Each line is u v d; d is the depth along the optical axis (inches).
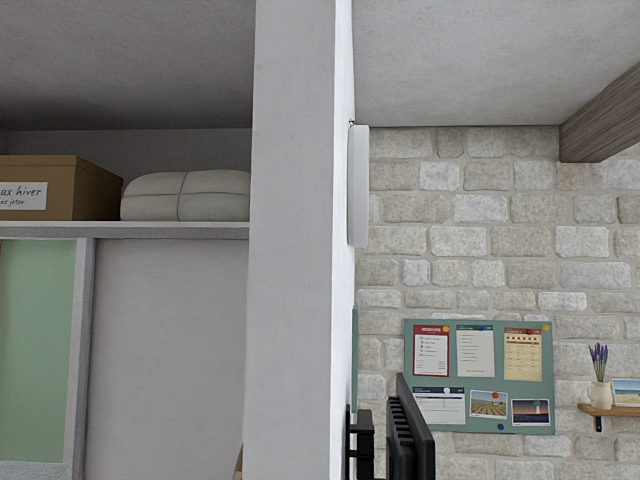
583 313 79.62
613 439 77.40
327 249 18.22
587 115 71.99
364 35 54.05
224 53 58.76
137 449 60.15
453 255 81.84
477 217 82.01
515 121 81.11
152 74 64.99
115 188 78.94
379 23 51.54
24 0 48.31
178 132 87.72
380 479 37.76
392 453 35.88
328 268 18.15
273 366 17.96
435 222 82.85
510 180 82.66
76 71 64.42
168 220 66.12
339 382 25.35
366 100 72.94
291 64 19.04
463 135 84.06
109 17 51.17
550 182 81.81
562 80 64.91
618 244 79.94
